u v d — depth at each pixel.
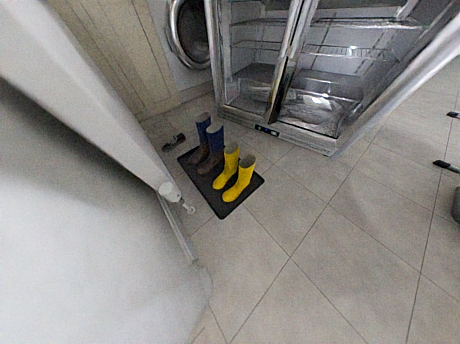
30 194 0.121
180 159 0.736
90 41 0.626
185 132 0.900
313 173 0.646
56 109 0.161
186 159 0.737
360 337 0.331
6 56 0.121
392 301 0.367
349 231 0.481
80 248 0.131
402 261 0.421
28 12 0.154
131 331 0.110
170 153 0.776
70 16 0.554
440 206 0.523
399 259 0.425
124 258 0.173
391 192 0.568
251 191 0.595
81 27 0.587
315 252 0.445
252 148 0.774
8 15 0.111
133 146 0.253
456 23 0.291
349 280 0.398
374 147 0.739
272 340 0.334
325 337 0.333
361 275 0.404
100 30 0.621
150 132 0.916
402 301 0.367
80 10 0.557
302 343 0.329
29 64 0.131
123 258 0.171
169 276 0.241
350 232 0.479
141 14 0.672
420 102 1.017
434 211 0.512
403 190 0.572
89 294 0.114
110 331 0.097
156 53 0.806
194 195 0.598
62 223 0.130
